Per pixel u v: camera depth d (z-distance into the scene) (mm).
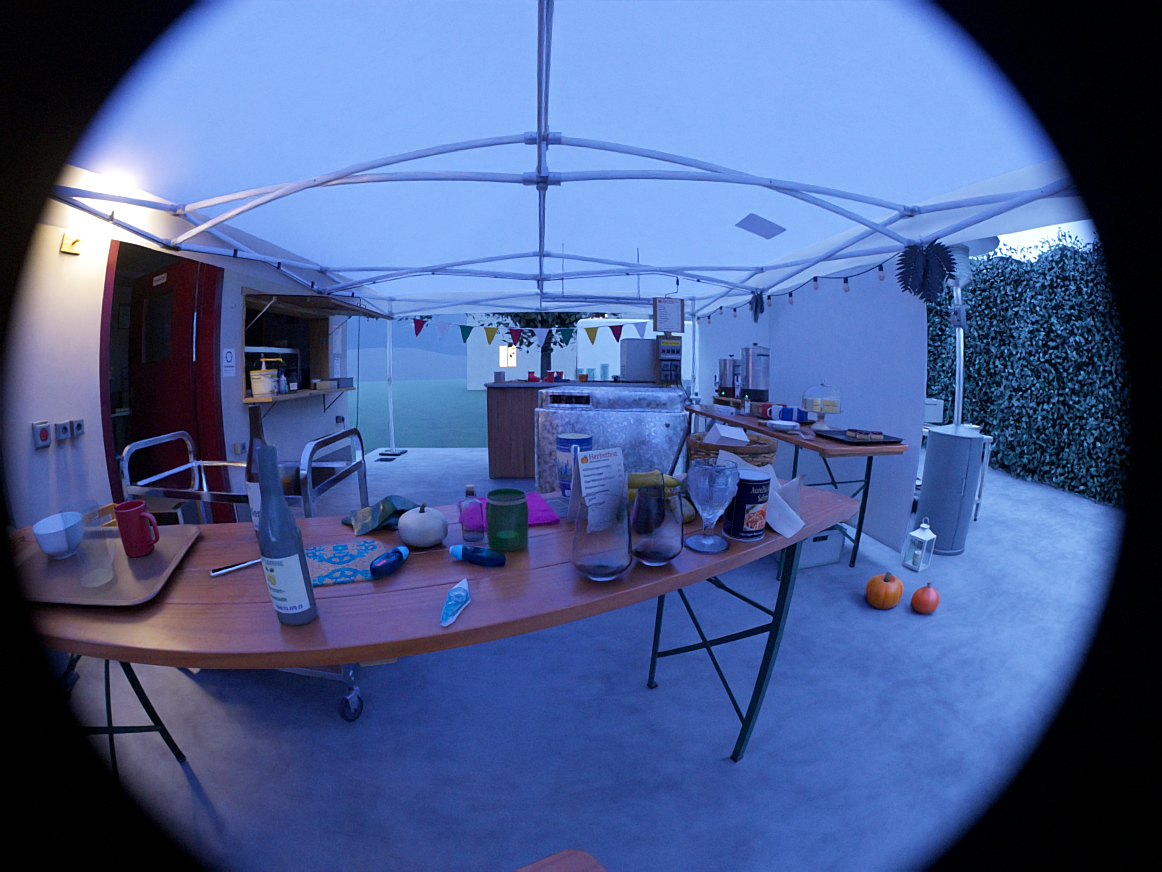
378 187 2358
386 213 2797
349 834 601
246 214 1878
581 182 3290
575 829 722
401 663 1383
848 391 2445
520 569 637
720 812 727
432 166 2370
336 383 3658
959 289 1820
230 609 421
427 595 542
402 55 1283
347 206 2422
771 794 748
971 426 2322
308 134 1495
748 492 709
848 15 658
